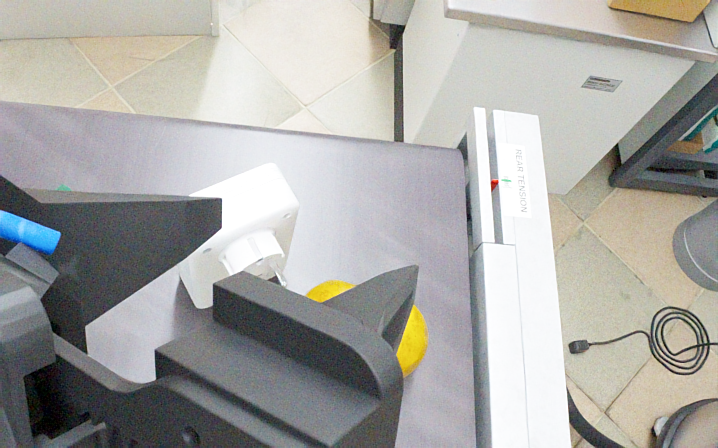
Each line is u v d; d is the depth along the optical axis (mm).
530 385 519
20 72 1554
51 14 1530
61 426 112
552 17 1084
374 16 1655
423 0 1472
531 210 588
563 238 1610
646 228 1664
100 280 175
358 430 77
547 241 577
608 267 1597
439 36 1298
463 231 587
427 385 523
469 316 554
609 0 1115
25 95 1530
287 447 73
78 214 164
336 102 1665
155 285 521
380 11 1637
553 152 1476
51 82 1557
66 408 108
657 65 1182
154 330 506
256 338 90
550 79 1236
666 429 1343
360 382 81
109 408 92
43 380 105
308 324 84
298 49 1716
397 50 1714
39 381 105
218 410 78
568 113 1335
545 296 554
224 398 81
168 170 564
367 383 81
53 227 160
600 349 1502
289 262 548
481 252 566
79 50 1609
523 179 600
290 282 541
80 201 164
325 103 1658
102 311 178
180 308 517
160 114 1569
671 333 1550
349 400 80
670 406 1471
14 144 550
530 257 568
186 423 82
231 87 1633
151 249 184
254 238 424
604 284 1575
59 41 1609
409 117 1506
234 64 1663
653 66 1185
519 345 532
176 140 578
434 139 1444
